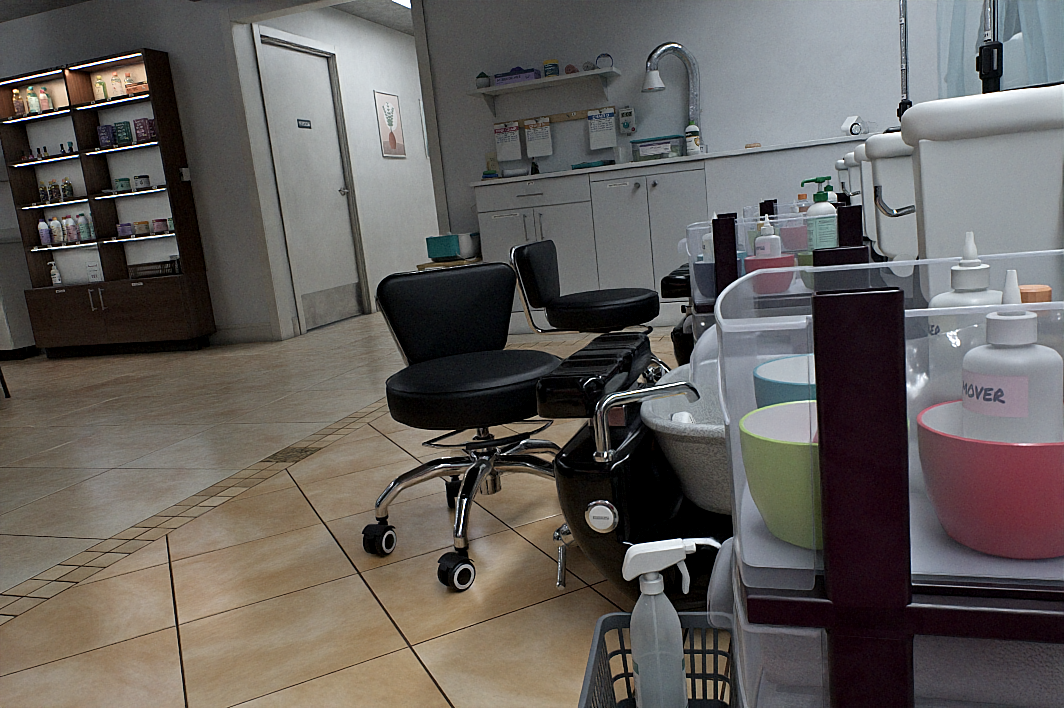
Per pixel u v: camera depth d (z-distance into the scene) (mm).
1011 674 533
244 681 1325
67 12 5595
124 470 2689
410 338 1893
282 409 3367
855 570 477
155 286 5461
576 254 4515
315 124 6150
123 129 5461
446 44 4778
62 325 5801
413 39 7620
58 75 5622
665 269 4373
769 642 583
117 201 5771
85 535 2101
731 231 1759
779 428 606
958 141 873
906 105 2800
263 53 5597
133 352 5731
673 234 4322
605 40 4483
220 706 1261
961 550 519
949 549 522
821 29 4131
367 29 6830
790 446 514
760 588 508
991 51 1615
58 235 5827
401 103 7344
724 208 4211
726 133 4379
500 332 1951
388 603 1544
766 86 4268
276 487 2330
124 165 5688
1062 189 852
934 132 873
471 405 1571
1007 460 471
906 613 472
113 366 5199
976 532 500
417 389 1611
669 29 4364
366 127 6749
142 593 1708
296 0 5012
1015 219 871
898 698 484
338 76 6355
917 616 471
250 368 4524
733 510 526
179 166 5444
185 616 1581
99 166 5665
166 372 4707
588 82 4559
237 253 5549
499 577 1603
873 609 478
